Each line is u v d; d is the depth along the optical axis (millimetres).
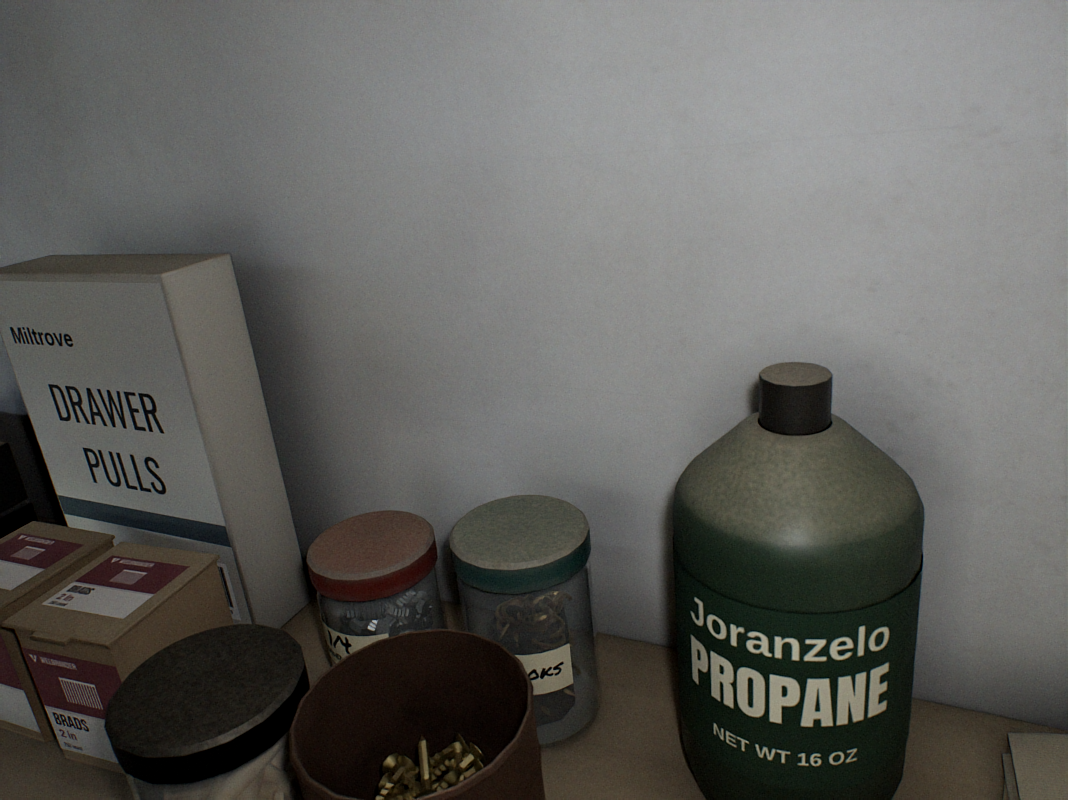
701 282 389
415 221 445
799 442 306
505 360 454
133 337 458
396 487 526
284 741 355
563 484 468
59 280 468
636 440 437
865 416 379
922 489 381
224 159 487
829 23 327
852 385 377
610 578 479
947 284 344
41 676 419
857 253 355
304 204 473
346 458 536
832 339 373
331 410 525
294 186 472
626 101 373
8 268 502
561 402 448
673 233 386
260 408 501
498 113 402
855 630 299
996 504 369
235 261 513
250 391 492
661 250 392
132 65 490
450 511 513
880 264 352
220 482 476
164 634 416
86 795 416
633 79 368
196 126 486
